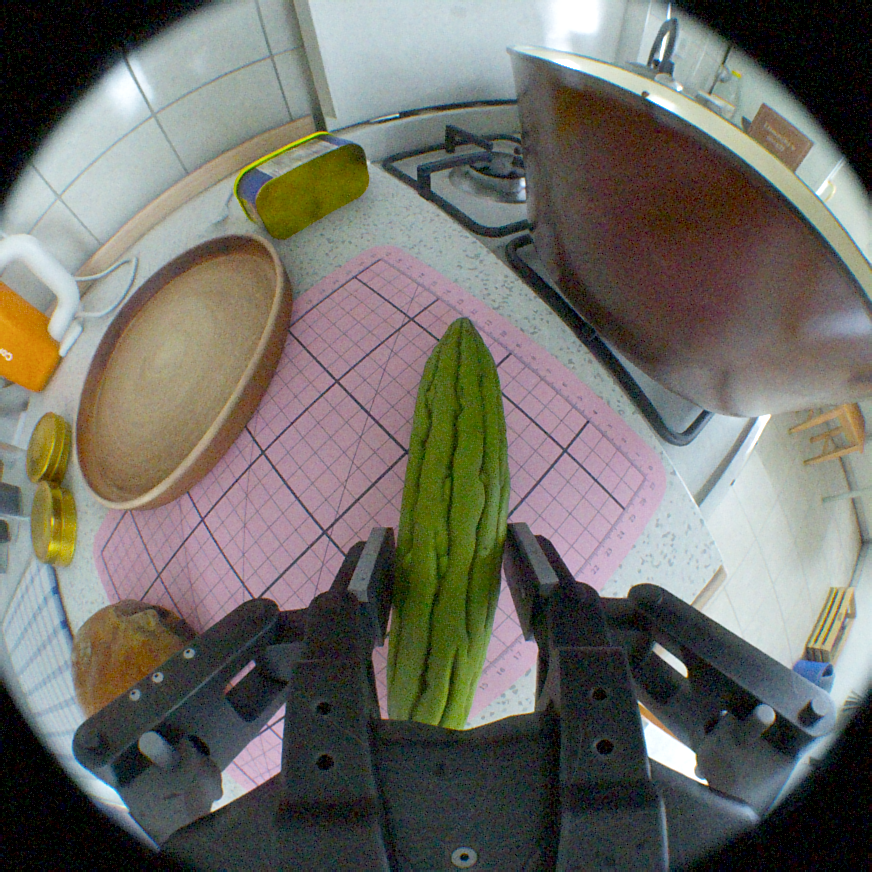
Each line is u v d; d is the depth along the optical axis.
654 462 0.127
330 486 0.127
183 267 0.167
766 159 0.089
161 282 0.164
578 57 0.094
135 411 0.134
